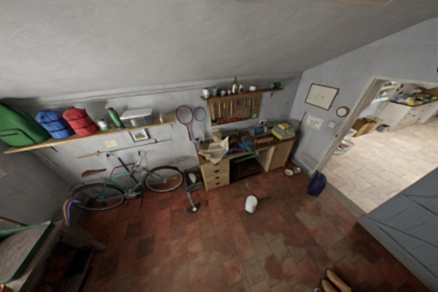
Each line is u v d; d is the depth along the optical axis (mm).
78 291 1463
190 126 2184
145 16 610
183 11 619
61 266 1476
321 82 2071
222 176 2366
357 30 1105
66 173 1901
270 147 2353
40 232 1199
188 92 1858
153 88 1680
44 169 1728
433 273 1336
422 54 1169
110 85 1398
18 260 1031
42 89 1186
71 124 1382
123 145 1980
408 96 3614
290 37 1039
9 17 496
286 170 2828
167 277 1542
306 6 719
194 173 2835
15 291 921
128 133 1901
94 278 1552
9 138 1245
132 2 531
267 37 982
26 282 970
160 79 1486
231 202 2294
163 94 1761
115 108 1664
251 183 2612
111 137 1851
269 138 2302
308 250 1707
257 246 1762
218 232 1916
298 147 2821
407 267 1520
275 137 2401
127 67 1072
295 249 1721
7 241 1148
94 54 823
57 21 552
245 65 1512
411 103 3513
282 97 2495
